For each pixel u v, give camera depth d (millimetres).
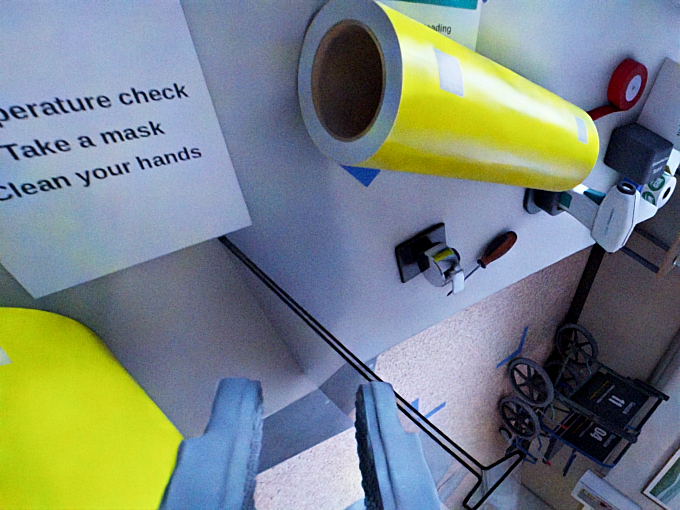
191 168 253
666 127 777
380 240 450
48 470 166
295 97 286
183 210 263
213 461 91
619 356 3402
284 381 440
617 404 3090
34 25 161
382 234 447
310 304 415
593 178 798
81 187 209
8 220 189
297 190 332
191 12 208
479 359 2553
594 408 3000
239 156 277
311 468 1696
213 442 95
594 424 3452
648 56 675
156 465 198
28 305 216
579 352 3580
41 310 223
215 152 261
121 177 223
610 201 609
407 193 443
